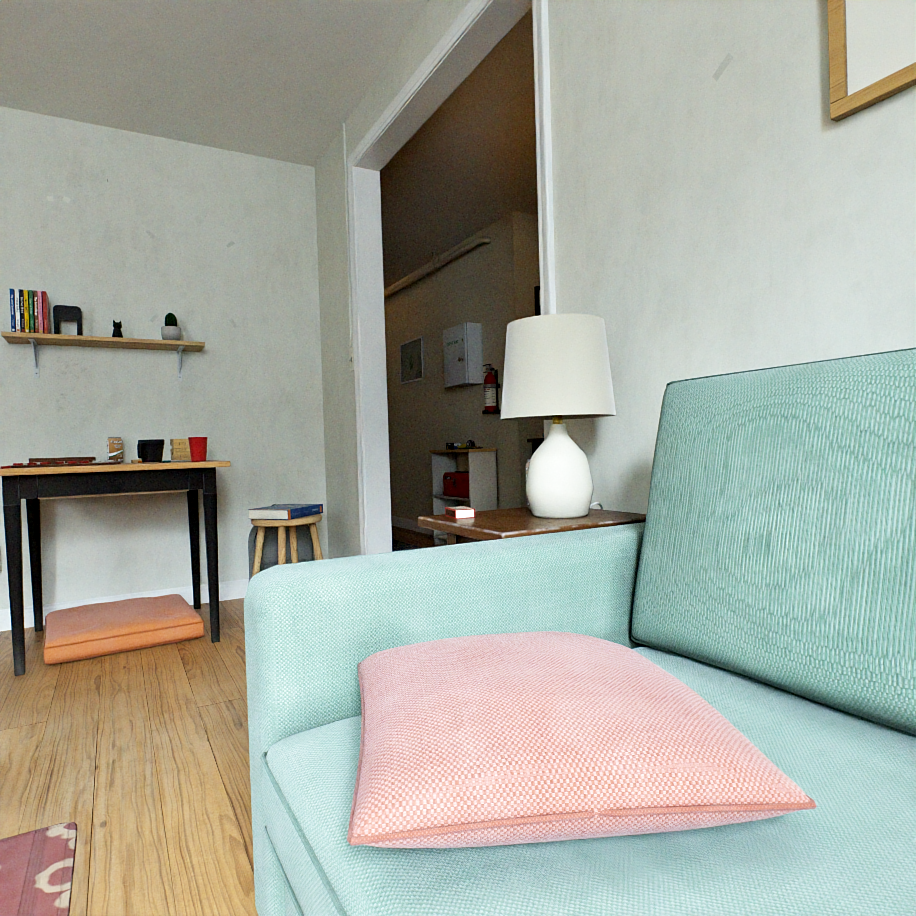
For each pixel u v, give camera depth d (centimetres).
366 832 44.0
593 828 47.4
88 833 125.1
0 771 151.2
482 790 46.3
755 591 77.7
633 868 47.2
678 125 126.8
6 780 146.9
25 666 227.6
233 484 324.3
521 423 420.9
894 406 68.6
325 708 78.0
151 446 238.6
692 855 48.8
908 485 65.3
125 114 285.3
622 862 48.0
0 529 276.6
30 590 282.1
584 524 121.0
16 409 279.1
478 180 367.6
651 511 98.6
